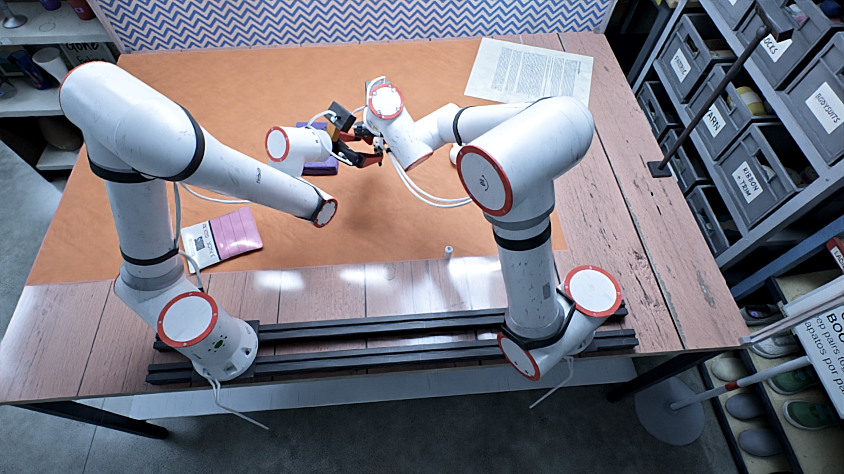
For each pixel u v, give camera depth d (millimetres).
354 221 1287
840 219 1232
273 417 1782
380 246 1244
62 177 2411
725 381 1792
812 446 1439
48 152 2333
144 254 824
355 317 1135
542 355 838
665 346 1101
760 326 1645
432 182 1364
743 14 1425
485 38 1736
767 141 1470
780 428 1463
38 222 2259
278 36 1681
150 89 660
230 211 1303
